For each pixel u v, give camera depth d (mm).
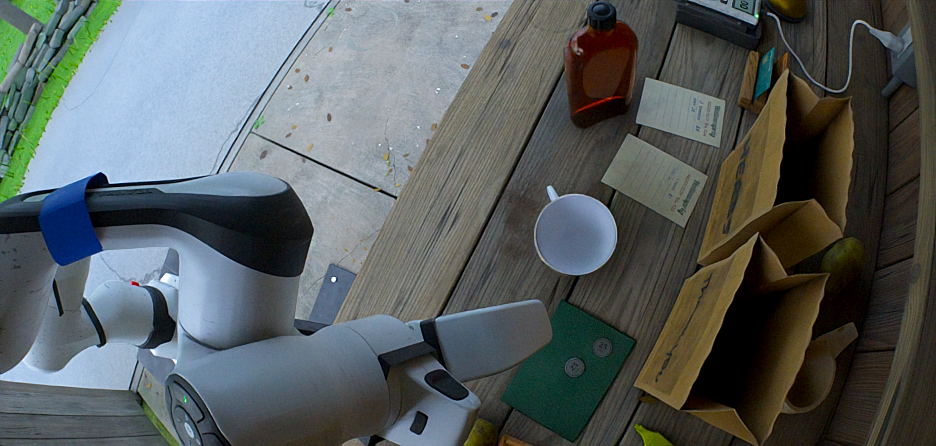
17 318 167
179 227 227
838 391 407
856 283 439
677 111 574
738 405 326
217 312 247
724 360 444
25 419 909
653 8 637
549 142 608
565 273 490
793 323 292
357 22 1978
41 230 173
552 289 548
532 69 650
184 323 256
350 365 264
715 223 481
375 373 271
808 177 380
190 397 185
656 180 554
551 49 653
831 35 544
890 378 159
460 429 276
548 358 520
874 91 498
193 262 238
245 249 242
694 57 593
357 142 1743
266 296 263
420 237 610
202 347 249
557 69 640
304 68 1969
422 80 1760
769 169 321
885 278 402
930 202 168
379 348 286
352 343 278
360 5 2017
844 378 409
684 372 311
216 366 205
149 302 612
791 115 355
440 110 1693
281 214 261
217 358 213
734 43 581
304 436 216
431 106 1709
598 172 578
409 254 607
